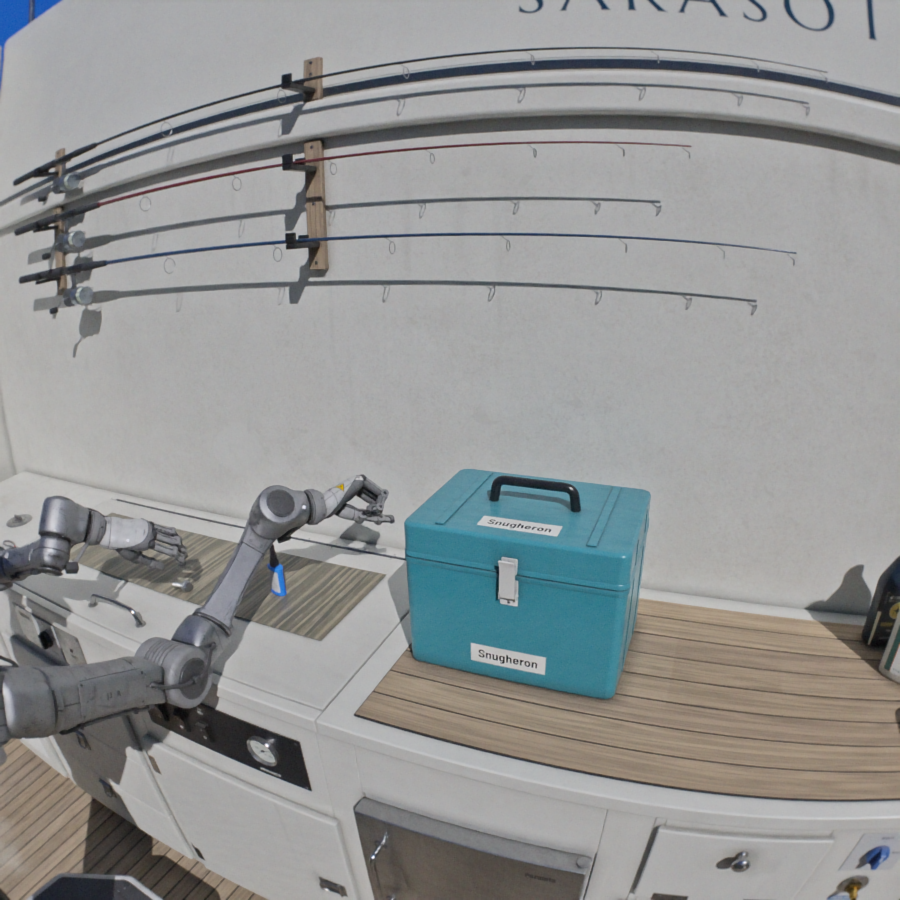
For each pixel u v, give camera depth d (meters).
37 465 1.977
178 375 1.548
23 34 1.426
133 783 1.335
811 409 1.018
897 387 0.935
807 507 1.076
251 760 1.065
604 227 1.055
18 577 1.078
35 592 1.248
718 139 0.920
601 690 0.935
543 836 0.856
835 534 1.069
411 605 1.017
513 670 0.984
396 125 1.100
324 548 1.462
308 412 1.427
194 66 1.232
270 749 1.009
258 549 1.102
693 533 1.183
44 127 1.485
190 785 1.188
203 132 1.247
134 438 1.697
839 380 0.980
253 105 1.210
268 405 1.465
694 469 1.141
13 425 1.975
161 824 1.377
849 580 1.082
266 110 1.207
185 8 1.186
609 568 0.861
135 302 1.528
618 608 0.878
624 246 1.053
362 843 0.969
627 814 0.781
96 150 1.421
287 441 1.479
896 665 0.866
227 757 1.104
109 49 1.308
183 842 1.377
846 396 0.983
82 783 1.548
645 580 1.255
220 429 1.550
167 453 1.659
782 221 0.929
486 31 0.992
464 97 1.028
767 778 0.742
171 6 1.197
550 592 0.910
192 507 1.690
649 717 0.897
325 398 1.397
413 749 0.868
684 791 0.754
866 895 0.676
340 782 0.987
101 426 1.744
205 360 1.495
